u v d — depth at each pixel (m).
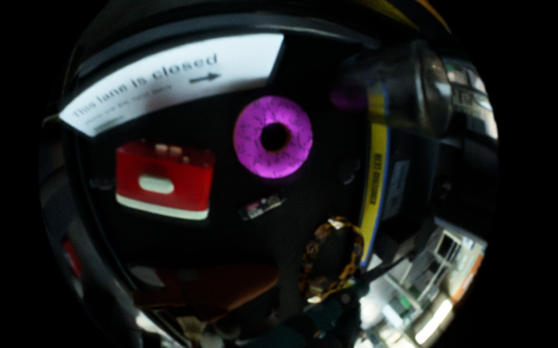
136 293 0.184
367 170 0.305
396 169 0.360
